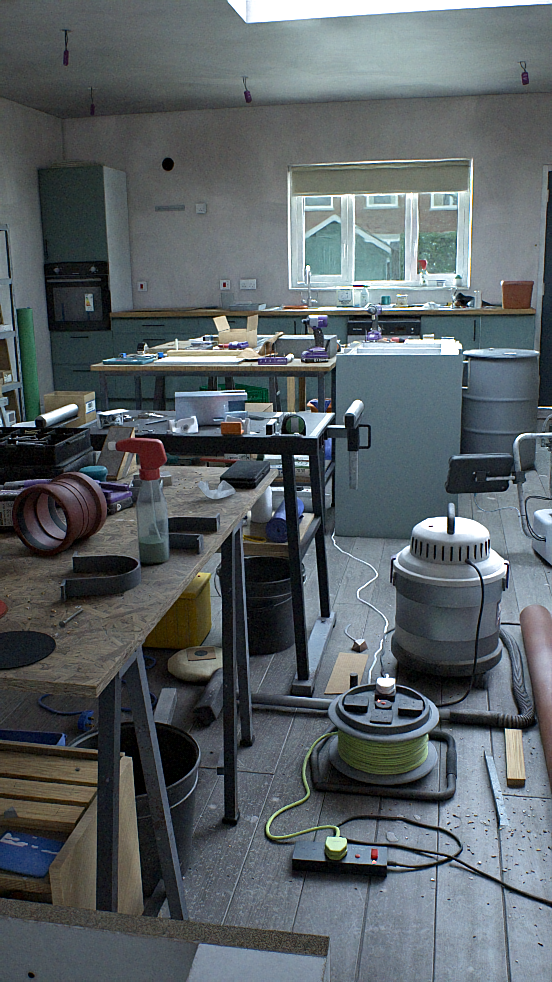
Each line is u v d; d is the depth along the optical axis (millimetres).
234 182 7708
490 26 5025
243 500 1950
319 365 4048
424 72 6256
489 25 5003
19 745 1589
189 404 2771
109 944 543
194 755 1886
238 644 2238
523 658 2866
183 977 540
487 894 1786
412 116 7279
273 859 1912
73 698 2660
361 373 4031
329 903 1773
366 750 2163
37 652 1187
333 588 3529
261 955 519
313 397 7473
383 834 1990
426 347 4535
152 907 1590
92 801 1446
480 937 1668
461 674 2634
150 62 5794
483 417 5321
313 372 4066
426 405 4000
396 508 4119
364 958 1625
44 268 7628
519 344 7026
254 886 1828
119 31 5001
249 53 5613
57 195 7465
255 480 2049
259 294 7919
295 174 7645
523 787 2155
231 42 5322
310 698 2543
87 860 1353
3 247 6926
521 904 1753
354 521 4172
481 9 4679
